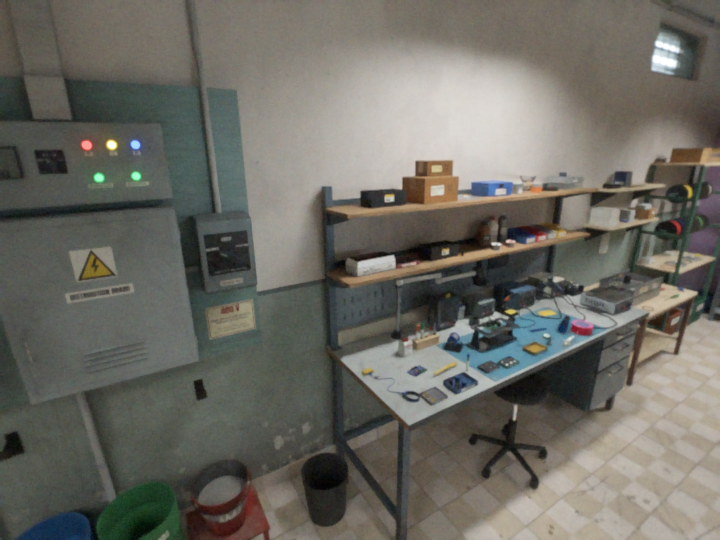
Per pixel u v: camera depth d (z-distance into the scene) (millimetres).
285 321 1886
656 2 2818
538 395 1977
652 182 3464
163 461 1740
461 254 2104
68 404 1474
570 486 2072
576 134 2739
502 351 1948
